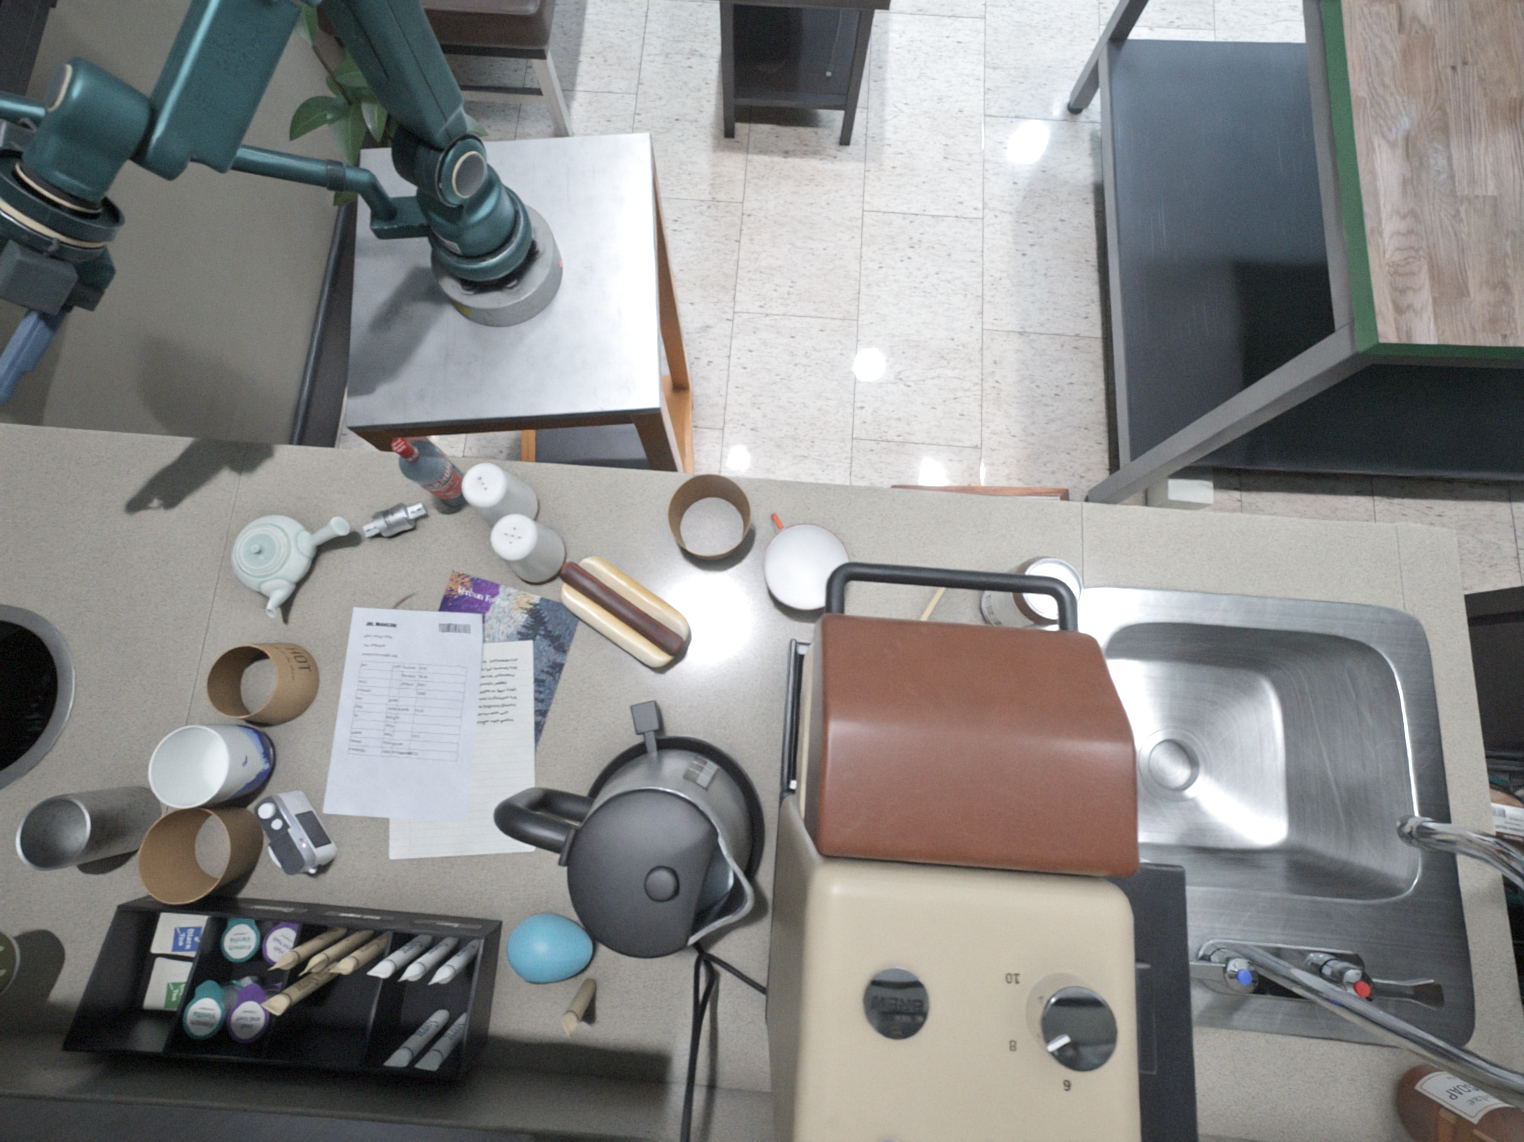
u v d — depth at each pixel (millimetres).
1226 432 1271
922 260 1918
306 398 1701
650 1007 737
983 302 1893
